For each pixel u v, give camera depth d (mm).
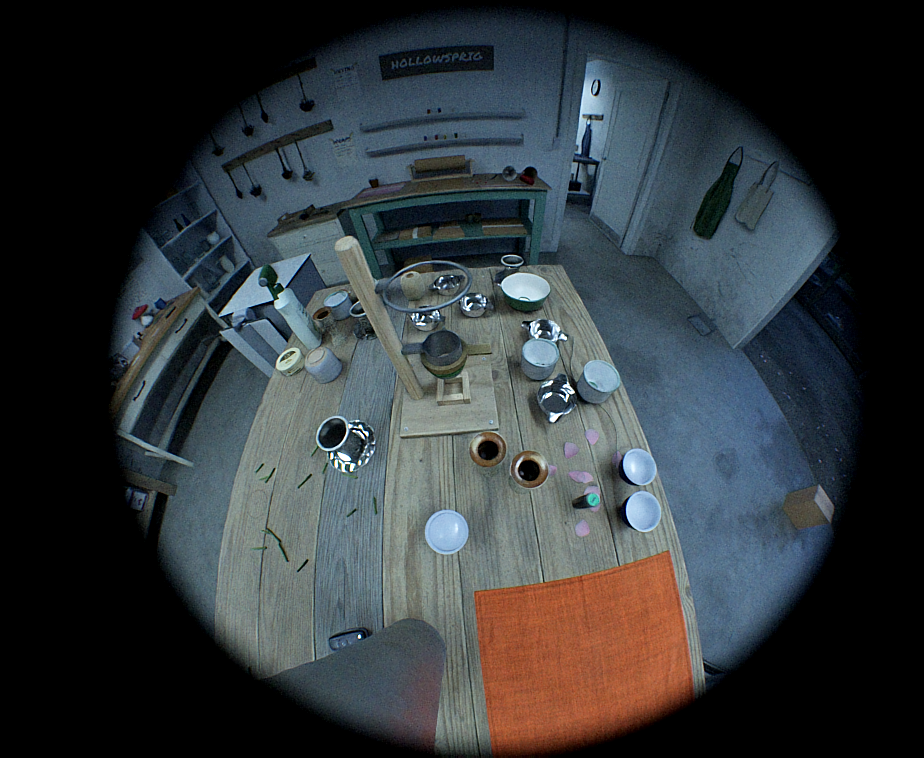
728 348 1827
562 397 539
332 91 1083
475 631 294
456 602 321
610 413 516
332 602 304
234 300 902
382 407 532
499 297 749
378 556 359
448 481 441
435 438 491
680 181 1890
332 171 1644
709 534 1014
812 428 1297
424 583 338
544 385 529
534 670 252
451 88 1255
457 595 328
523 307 661
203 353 1744
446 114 1376
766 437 1309
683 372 1669
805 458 1164
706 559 939
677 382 1617
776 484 1103
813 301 2243
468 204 2152
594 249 2770
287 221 1707
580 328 669
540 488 431
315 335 622
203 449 1294
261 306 881
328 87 1046
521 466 392
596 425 501
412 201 1608
